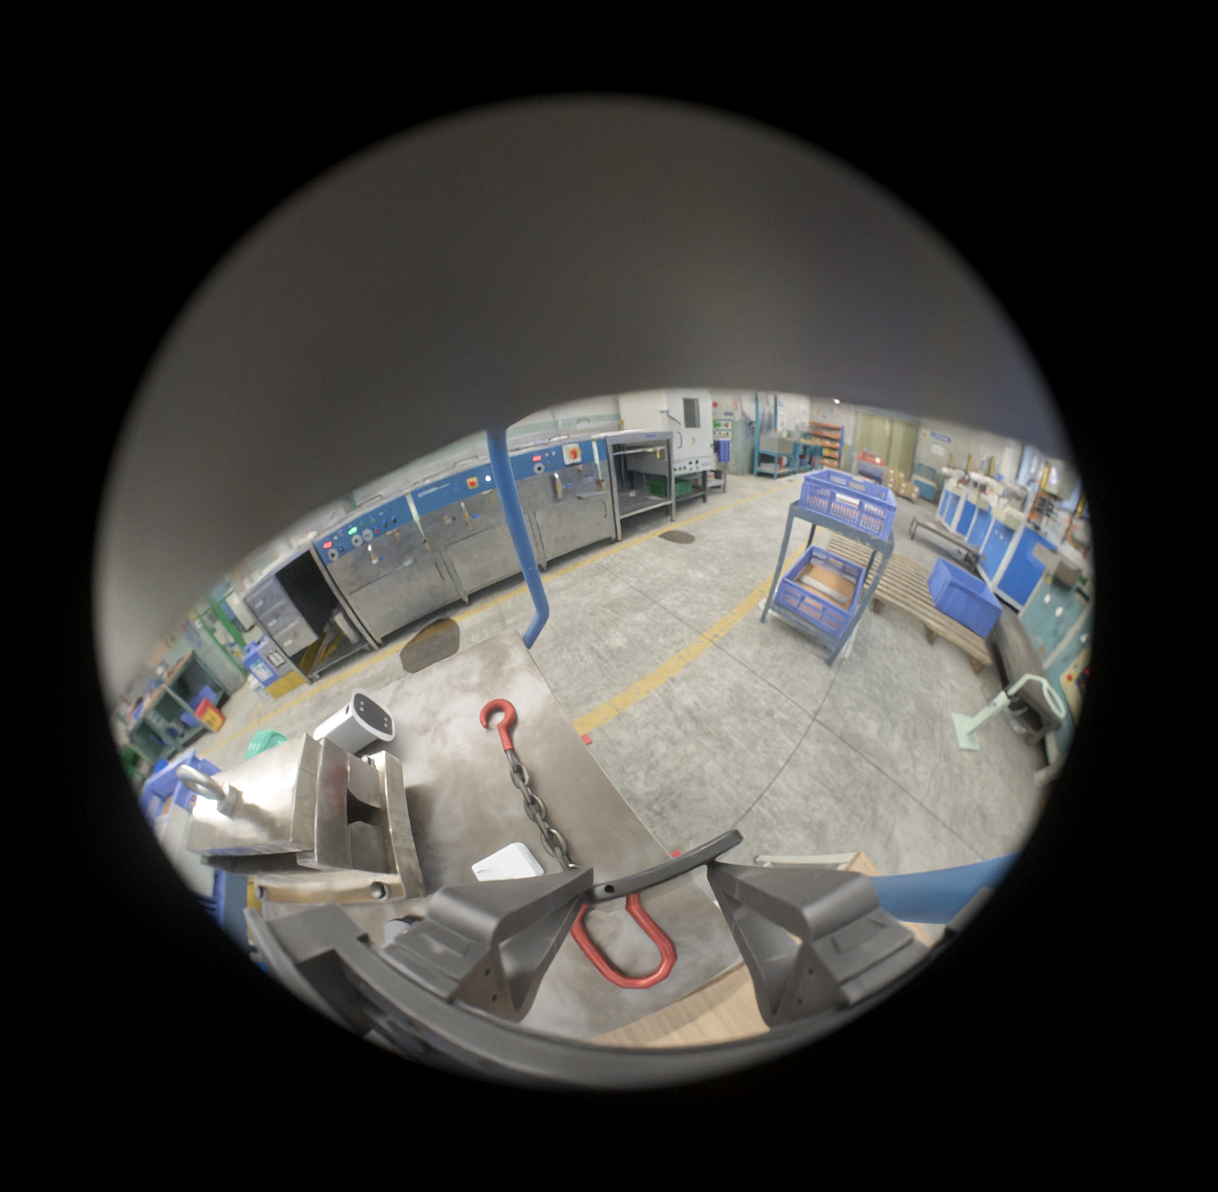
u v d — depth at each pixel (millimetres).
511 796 208
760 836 410
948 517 1401
